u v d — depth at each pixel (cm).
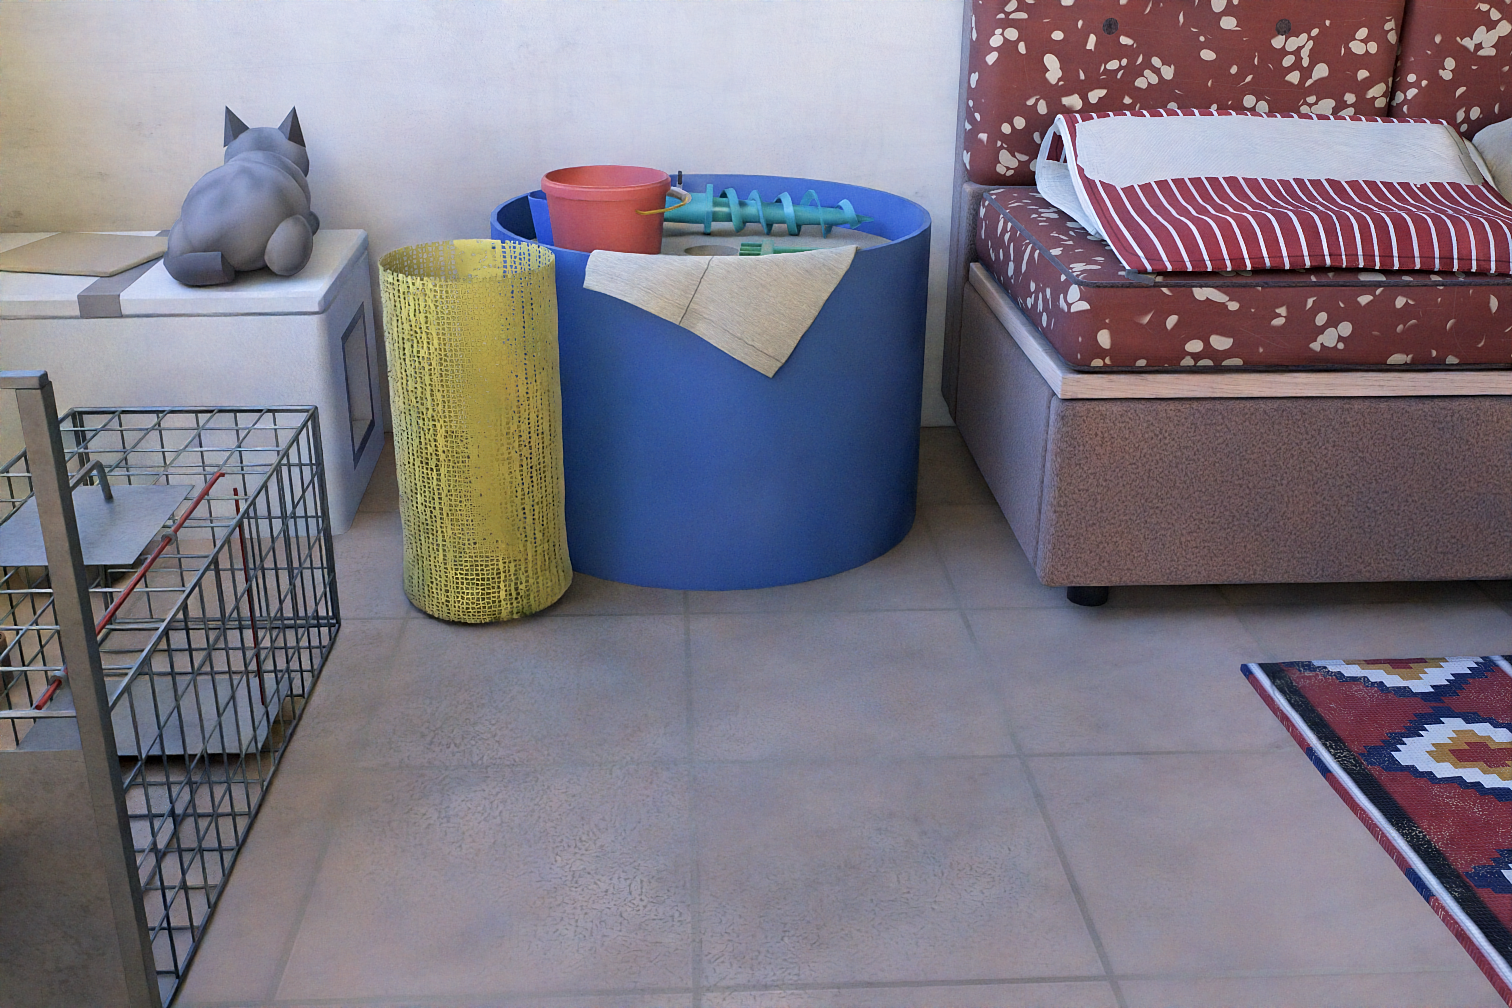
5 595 181.0
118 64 213.5
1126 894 128.8
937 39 218.3
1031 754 149.5
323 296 187.2
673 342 172.0
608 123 220.3
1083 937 123.4
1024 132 209.7
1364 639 173.4
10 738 150.7
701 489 178.8
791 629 174.5
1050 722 155.4
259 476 194.6
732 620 176.5
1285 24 205.9
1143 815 139.8
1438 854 133.4
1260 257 160.4
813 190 203.8
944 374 233.1
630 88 218.6
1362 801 141.1
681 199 182.5
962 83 215.9
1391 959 121.2
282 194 190.6
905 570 189.9
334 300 194.3
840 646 170.6
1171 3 204.2
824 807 140.5
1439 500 171.6
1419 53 209.2
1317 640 173.0
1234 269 159.9
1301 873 131.8
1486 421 168.2
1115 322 160.4
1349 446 168.5
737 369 173.3
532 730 153.0
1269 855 134.2
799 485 181.0
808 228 210.9
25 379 91.7
